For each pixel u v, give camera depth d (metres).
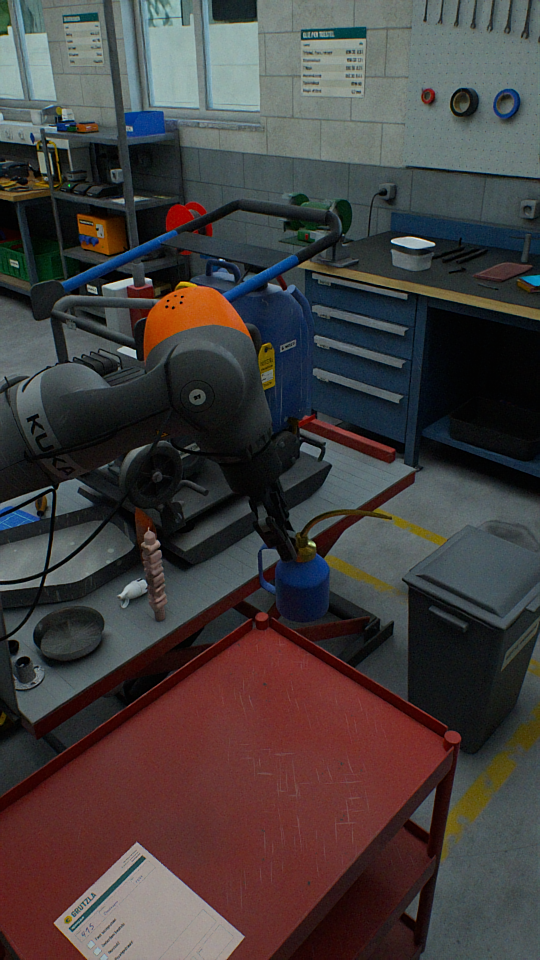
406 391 3.288
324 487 2.109
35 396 0.858
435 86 3.355
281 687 1.321
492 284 2.939
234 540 1.875
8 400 0.868
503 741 2.119
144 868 1.035
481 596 1.834
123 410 0.812
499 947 1.640
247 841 1.067
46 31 5.166
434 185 3.572
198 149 4.584
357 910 1.267
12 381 1.787
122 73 4.794
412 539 2.985
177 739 1.227
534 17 2.961
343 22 3.571
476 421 3.437
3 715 2.168
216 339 0.806
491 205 3.412
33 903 0.997
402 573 2.797
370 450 2.249
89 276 1.789
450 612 1.875
